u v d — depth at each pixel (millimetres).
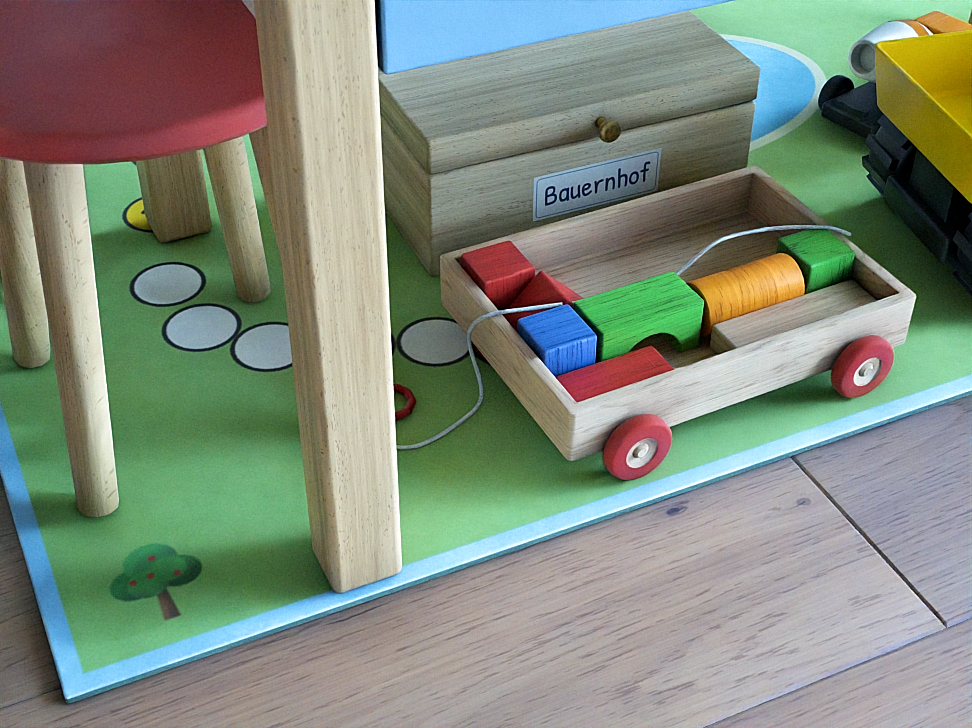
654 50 1122
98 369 832
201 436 948
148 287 1077
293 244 692
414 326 1041
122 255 1109
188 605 834
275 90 643
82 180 770
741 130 1130
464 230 1073
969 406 985
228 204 989
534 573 863
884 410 971
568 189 1091
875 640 825
